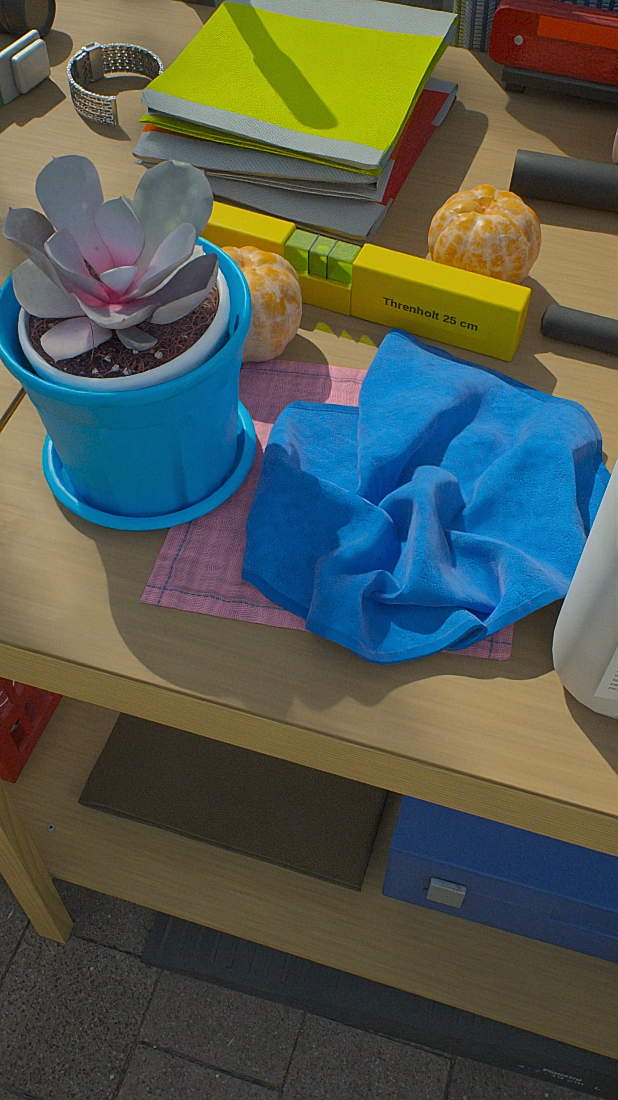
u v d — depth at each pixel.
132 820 1.046
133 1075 1.075
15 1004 1.114
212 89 0.680
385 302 0.611
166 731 1.092
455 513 0.536
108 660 0.491
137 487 0.510
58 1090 1.066
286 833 1.019
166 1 0.855
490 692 0.482
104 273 0.448
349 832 1.021
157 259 0.456
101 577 0.518
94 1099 1.061
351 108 0.672
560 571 0.514
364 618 0.494
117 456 0.487
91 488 0.522
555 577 0.499
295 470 0.516
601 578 0.404
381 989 1.052
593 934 0.928
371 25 0.730
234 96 0.674
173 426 0.477
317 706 0.477
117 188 0.706
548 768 0.460
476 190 0.616
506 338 0.596
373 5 0.743
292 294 0.576
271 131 0.648
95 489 0.520
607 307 0.639
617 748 0.466
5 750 1.025
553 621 0.505
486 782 0.462
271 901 1.003
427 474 0.523
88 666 0.490
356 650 0.471
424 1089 1.069
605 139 0.744
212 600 0.510
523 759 0.463
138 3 0.853
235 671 0.488
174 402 0.462
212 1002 1.116
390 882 0.971
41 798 1.063
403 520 0.520
